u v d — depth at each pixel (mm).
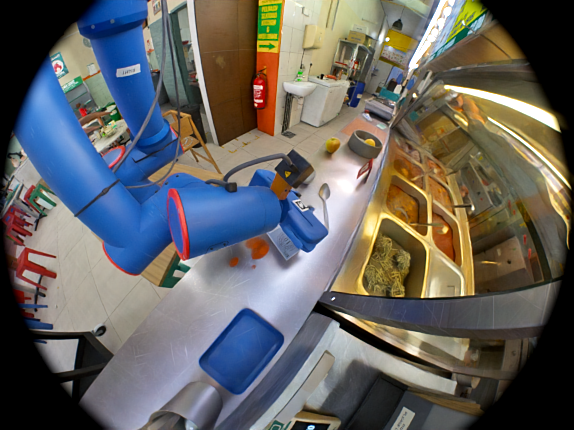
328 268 354
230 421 120
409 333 263
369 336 326
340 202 478
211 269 318
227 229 143
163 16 74
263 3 745
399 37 3336
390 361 225
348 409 161
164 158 337
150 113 160
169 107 2750
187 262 831
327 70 2414
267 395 142
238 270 327
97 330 470
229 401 162
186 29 2260
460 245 446
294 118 2333
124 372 128
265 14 847
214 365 201
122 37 65
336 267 358
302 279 333
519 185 69
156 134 268
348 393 186
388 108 1159
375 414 120
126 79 123
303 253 369
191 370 186
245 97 1692
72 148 61
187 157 1722
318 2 866
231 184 156
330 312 350
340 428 130
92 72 1140
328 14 1257
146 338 197
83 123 844
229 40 971
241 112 1814
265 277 326
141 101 178
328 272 348
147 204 161
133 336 189
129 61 104
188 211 113
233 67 1252
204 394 142
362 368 221
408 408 87
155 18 1009
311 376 156
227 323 259
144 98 180
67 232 834
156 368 165
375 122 1016
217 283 303
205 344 226
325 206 459
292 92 1622
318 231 250
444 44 230
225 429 101
